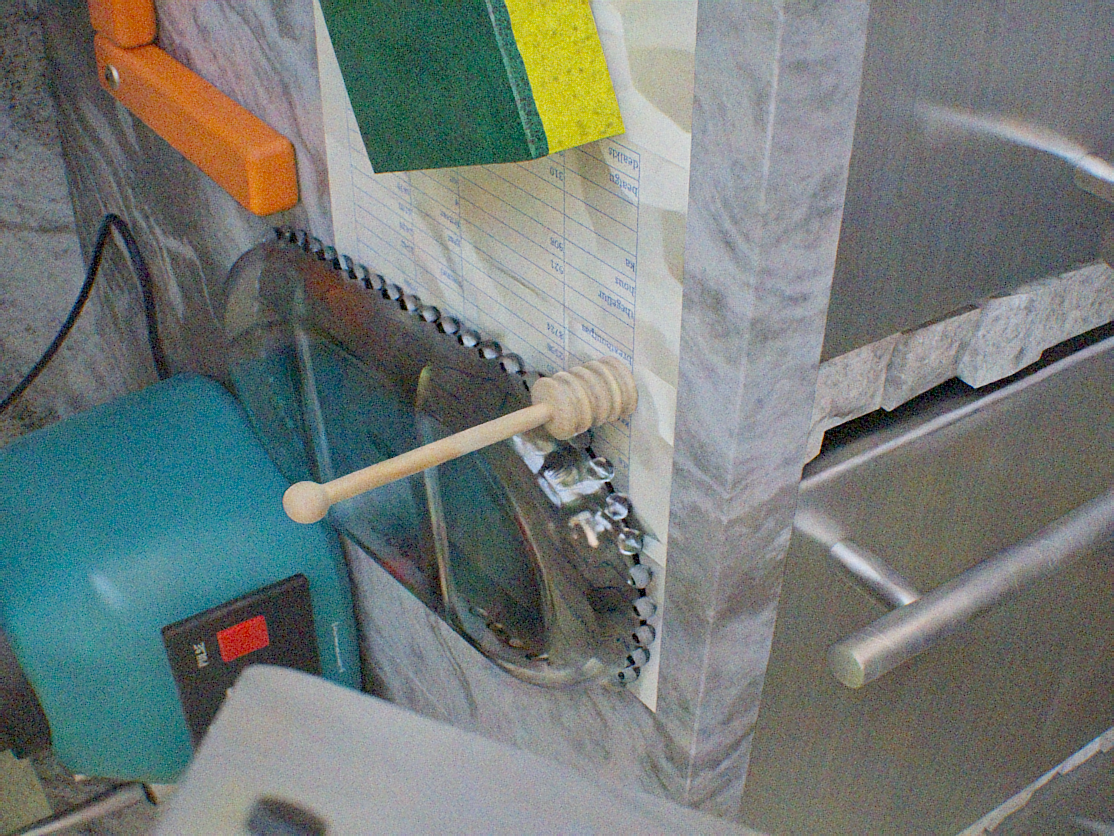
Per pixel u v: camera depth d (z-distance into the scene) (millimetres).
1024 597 644
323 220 576
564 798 105
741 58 334
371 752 97
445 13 370
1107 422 592
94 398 1016
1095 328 562
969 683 664
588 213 414
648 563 464
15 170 879
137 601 643
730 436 399
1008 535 594
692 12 341
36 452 705
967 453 531
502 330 485
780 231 359
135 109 658
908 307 452
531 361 477
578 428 425
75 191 899
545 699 577
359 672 748
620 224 403
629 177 390
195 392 744
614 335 428
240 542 667
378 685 755
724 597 443
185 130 609
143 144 740
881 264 431
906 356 486
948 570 578
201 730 692
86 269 949
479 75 369
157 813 1311
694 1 338
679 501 434
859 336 445
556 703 570
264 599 666
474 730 660
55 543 655
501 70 360
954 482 537
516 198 444
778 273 368
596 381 421
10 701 656
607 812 105
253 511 675
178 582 652
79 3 750
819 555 508
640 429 436
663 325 405
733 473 407
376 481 393
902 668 607
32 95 857
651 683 495
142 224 795
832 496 490
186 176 700
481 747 111
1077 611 698
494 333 491
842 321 435
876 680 598
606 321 429
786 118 337
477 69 369
